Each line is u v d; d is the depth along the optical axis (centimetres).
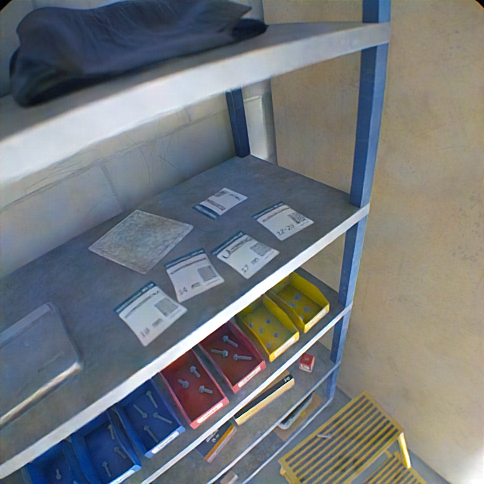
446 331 74.2
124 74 30.6
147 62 28.5
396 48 48.8
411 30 45.0
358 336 110.8
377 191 70.1
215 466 91.3
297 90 72.7
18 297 56.9
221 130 82.4
